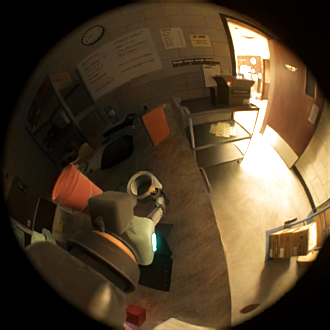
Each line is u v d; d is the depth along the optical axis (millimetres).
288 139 804
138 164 452
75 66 324
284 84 412
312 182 403
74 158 850
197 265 171
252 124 1778
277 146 1108
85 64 372
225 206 1007
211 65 624
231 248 699
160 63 619
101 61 434
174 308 80
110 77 619
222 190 1136
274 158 1125
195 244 210
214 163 1234
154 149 490
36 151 668
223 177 1238
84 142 1143
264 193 912
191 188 317
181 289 129
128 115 894
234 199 1020
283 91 511
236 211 929
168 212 286
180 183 338
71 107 689
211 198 1117
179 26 258
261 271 356
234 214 917
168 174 374
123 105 921
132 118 838
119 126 774
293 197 658
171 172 376
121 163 494
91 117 907
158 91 873
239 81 477
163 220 273
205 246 200
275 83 568
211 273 145
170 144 483
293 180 776
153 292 128
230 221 886
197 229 235
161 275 164
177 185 336
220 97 753
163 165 408
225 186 1155
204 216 252
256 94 2597
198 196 294
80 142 1119
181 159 404
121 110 963
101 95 741
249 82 467
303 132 454
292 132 677
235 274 482
